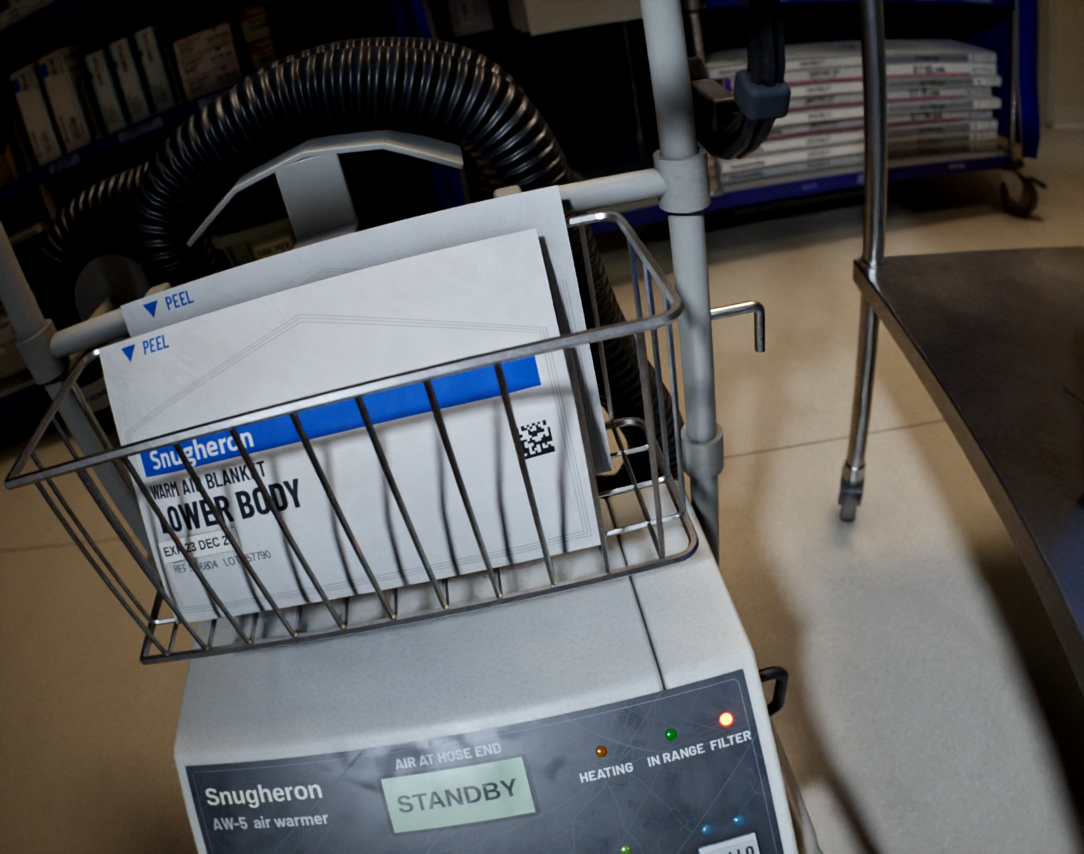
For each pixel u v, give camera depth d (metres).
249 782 0.395
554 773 0.394
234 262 1.518
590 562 0.490
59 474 0.282
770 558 0.995
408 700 0.421
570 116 2.041
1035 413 0.521
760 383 1.320
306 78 0.376
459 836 0.384
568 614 0.458
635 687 0.408
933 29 1.845
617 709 0.404
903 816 0.652
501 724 0.405
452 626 0.464
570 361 0.294
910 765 0.700
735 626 0.427
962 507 0.990
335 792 0.393
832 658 0.844
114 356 0.361
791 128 1.597
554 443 0.376
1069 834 0.562
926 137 1.637
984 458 0.500
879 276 0.734
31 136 1.190
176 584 0.377
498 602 0.372
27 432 1.707
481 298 0.366
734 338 1.454
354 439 0.362
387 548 0.375
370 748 0.401
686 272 0.428
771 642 0.883
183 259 0.423
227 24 1.193
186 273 0.429
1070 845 0.551
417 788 0.393
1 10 1.140
